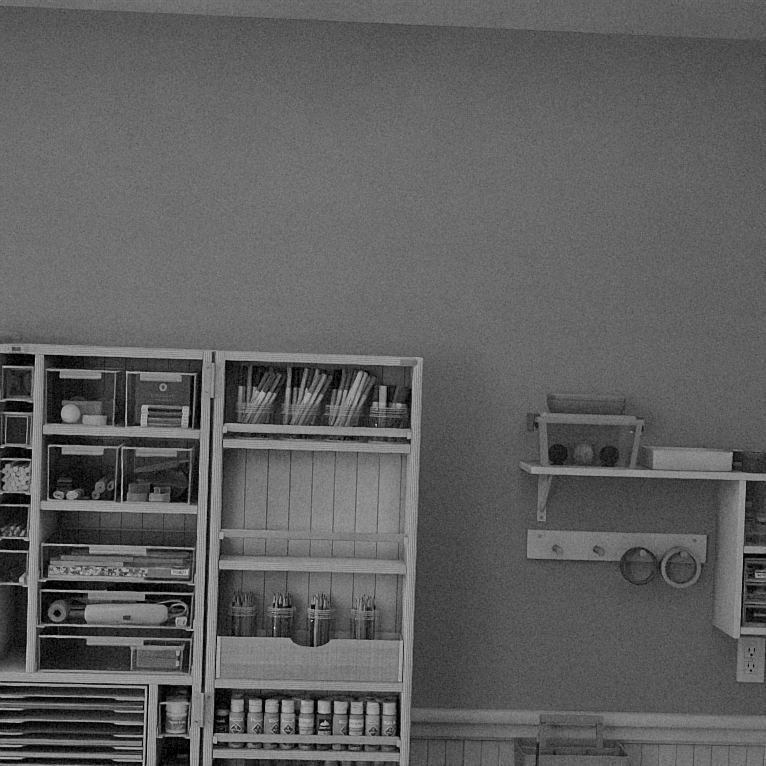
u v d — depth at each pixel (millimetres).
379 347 4111
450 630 4140
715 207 4151
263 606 3688
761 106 4151
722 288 4157
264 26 4074
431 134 4105
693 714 4171
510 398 4133
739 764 4191
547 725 4142
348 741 3600
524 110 4117
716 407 4164
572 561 4153
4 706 3563
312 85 4085
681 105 4139
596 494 4152
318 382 3595
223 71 4071
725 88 4145
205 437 3563
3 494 3640
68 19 4046
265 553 3685
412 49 4097
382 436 3590
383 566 3594
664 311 4150
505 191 4119
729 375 4164
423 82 4100
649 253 4144
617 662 4166
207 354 3559
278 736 3591
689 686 4179
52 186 4054
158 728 3594
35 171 4051
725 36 4112
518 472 4139
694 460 3987
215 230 4080
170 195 4071
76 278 4063
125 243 4068
